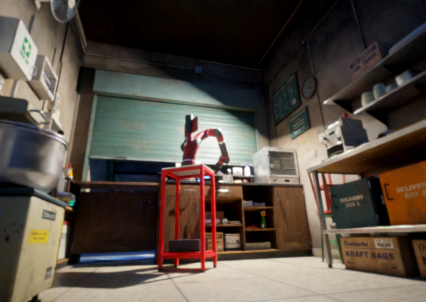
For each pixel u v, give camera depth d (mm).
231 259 2890
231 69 4676
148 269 2290
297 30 3756
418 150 1835
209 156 3911
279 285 1400
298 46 3705
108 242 3014
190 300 1125
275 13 3686
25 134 978
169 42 4182
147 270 2221
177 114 4038
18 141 957
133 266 2573
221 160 3155
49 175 1036
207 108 4239
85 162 3393
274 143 4220
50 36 2635
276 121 4155
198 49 4356
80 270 2362
